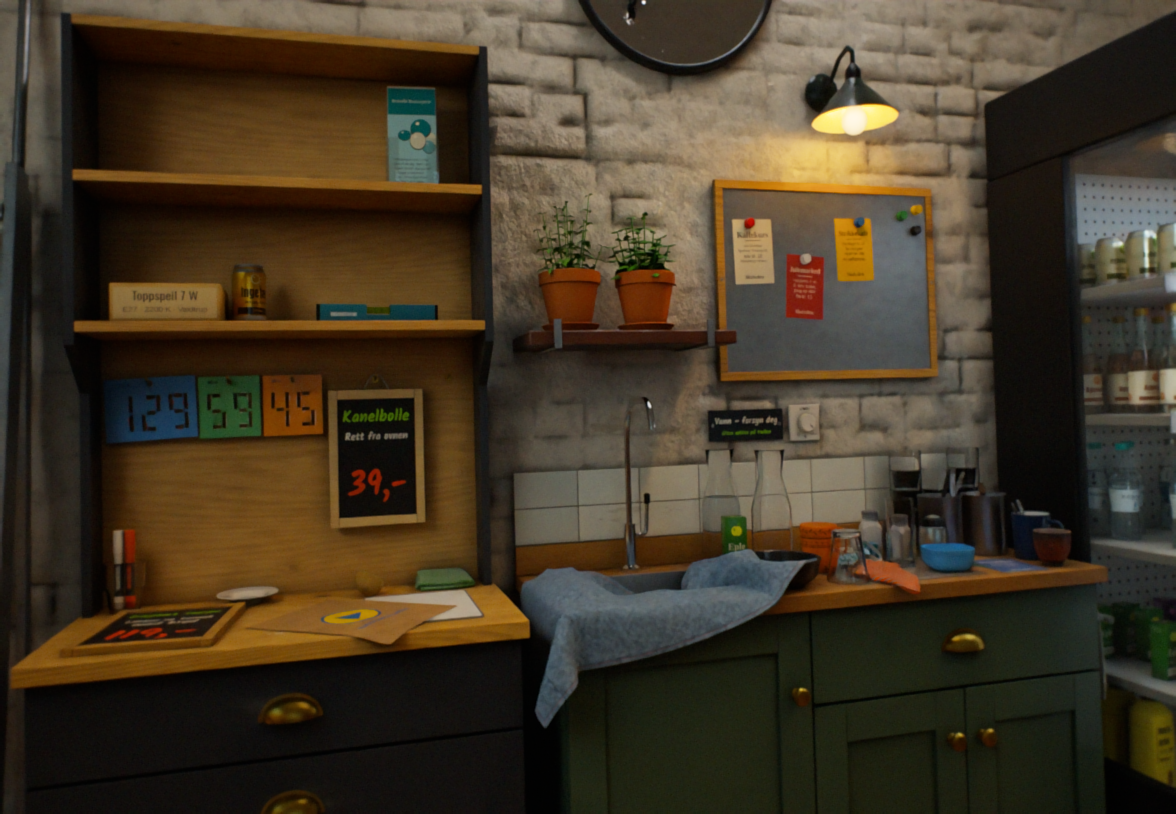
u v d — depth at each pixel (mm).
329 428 1882
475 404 1974
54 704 1390
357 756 1510
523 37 2082
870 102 2038
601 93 2123
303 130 1918
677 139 2169
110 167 1814
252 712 1467
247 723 1465
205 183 1688
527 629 1575
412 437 1932
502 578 2021
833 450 2261
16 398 1655
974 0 2418
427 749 1541
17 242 1674
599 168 2123
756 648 1713
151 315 1675
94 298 1760
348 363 1928
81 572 1701
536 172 2075
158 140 1840
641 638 1616
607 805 1625
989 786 1843
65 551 1788
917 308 2319
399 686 1532
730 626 1650
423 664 1544
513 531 2034
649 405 1889
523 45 2085
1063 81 2121
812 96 2251
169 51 1772
